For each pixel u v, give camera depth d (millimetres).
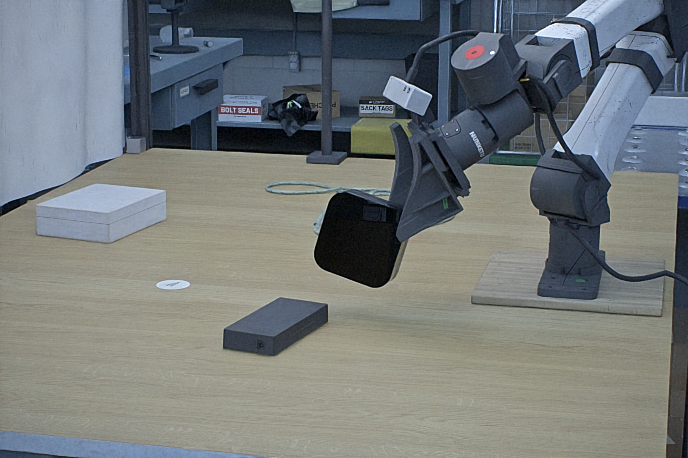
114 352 1564
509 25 6811
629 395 1442
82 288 1800
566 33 1699
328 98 2545
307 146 7172
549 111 1655
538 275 1821
